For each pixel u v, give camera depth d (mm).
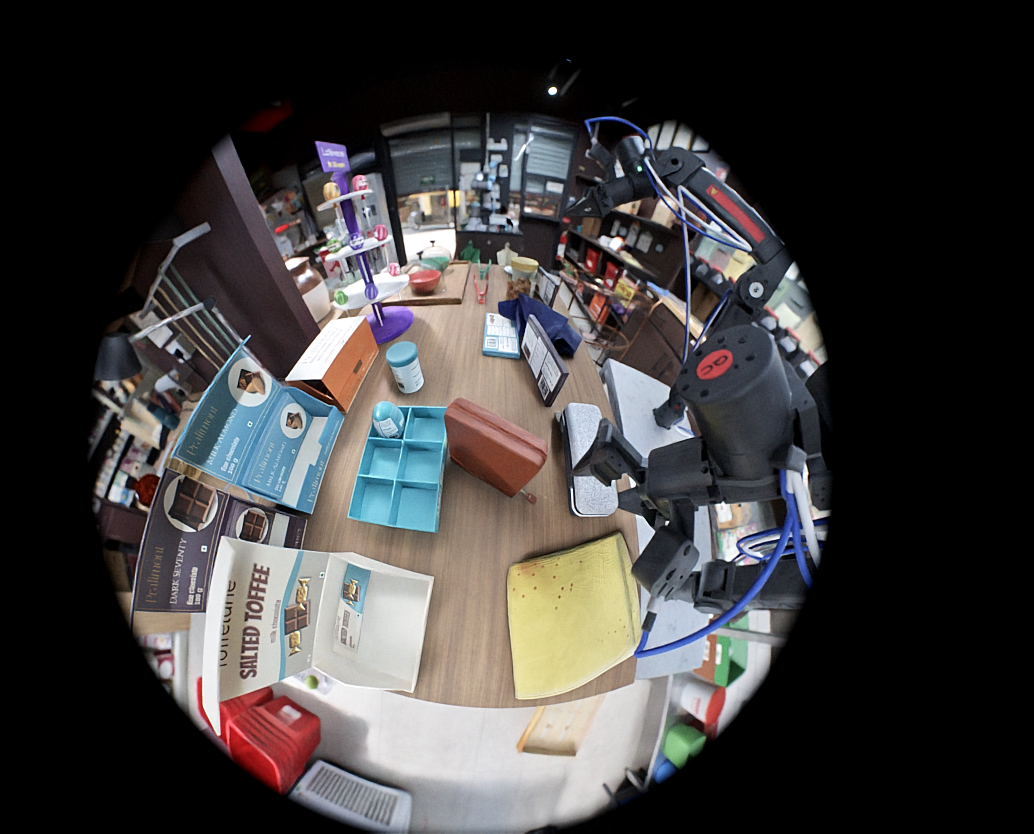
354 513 224
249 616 74
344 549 219
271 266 199
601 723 422
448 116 805
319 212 1824
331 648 148
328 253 534
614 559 192
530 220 2119
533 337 313
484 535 228
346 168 145
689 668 120
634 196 146
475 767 366
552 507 239
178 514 89
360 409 320
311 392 273
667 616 189
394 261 2736
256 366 194
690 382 68
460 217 2035
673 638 164
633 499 188
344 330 295
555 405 313
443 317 444
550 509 238
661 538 92
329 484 259
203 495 124
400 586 199
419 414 295
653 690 442
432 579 196
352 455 280
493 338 379
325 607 153
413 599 192
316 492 249
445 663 158
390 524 207
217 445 145
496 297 497
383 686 124
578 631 154
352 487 257
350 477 264
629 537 210
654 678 485
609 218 1439
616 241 1334
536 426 295
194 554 98
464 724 531
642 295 865
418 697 135
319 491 254
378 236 246
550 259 2624
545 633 158
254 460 192
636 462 139
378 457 276
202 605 86
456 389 331
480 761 389
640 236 1082
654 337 911
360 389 342
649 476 125
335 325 309
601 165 133
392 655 159
